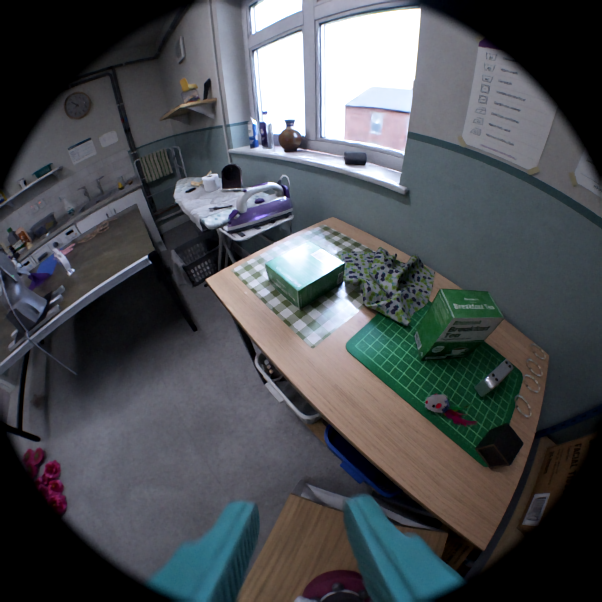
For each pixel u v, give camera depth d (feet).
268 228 2.702
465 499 0.823
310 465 3.207
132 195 5.596
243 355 4.716
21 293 1.874
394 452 1.115
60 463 2.475
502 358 1.446
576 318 1.083
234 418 3.784
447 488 0.901
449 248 2.003
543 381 1.230
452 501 0.837
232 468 3.141
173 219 8.845
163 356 4.658
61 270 3.322
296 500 1.320
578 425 1.179
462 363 1.469
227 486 2.911
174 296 4.198
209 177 3.521
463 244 1.847
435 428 1.180
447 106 1.182
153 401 3.894
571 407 1.257
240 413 3.856
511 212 1.291
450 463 1.005
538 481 1.201
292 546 1.055
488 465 0.918
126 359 4.548
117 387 4.017
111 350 4.701
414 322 1.764
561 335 1.260
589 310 0.952
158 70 4.313
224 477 3.018
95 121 4.079
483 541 0.601
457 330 1.210
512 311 1.678
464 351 1.420
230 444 3.441
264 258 2.396
